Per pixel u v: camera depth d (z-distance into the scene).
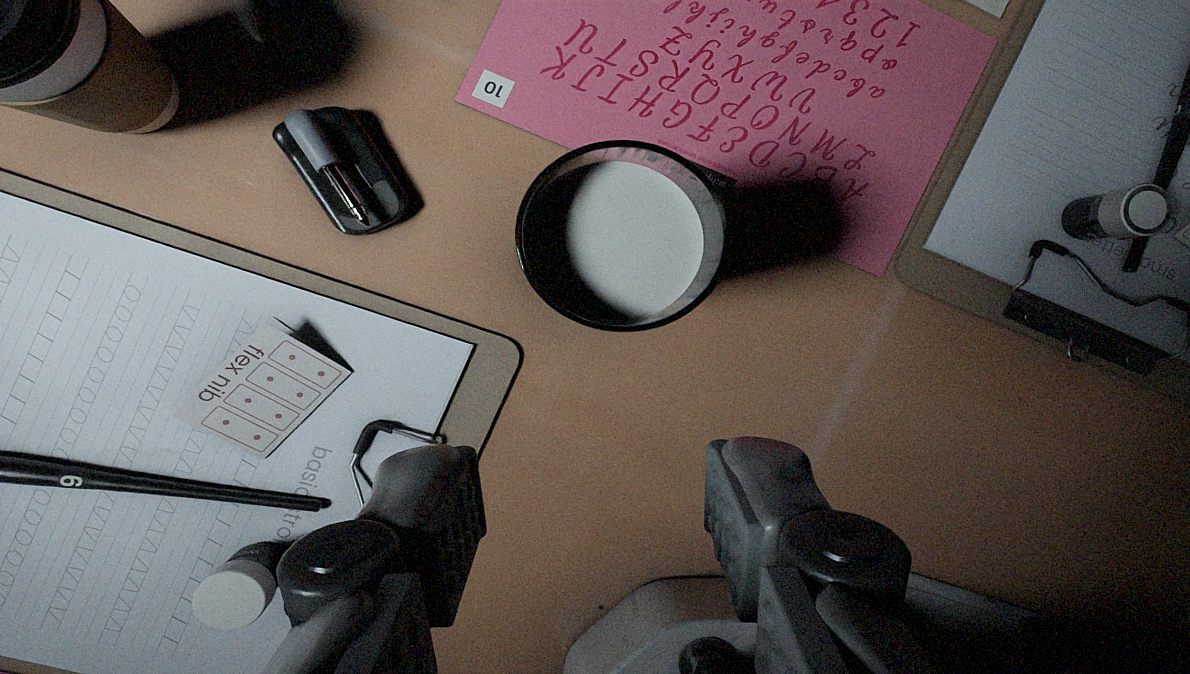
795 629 0.057
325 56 0.298
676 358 0.331
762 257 0.333
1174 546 0.380
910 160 0.340
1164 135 0.355
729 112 0.325
